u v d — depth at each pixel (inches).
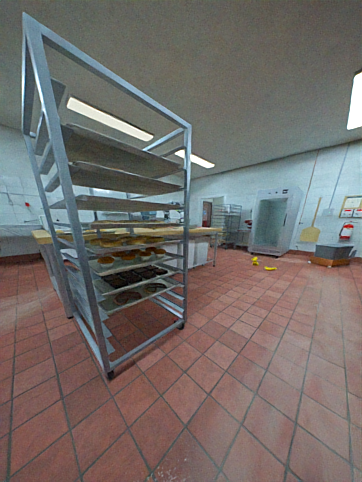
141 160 25.69
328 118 86.84
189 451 21.15
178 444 21.80
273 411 25.71
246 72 60.61
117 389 28.77
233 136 106.41
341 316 52.06
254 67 58.61
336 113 82.79
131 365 33.55
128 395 27.81
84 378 30.72
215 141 113.37
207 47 52.04
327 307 57.37
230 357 35.83
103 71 17.65
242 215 177.47
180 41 50.39
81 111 80.53
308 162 129.00
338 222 124.90
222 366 33.59
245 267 106.08
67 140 19.42
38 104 78.84
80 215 136.30
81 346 38.41
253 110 81.29
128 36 49.19
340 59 55.37
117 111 83.25
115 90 69.76
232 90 69.02
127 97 73.66
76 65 58.65
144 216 171.14
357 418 24.94
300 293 68.42
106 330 27.93
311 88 67.51
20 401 26.70
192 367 33.26
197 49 52.69
